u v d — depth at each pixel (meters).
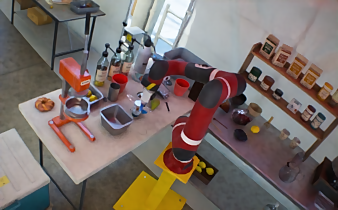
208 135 2.767
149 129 1.599
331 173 1.599
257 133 1.938
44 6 2.547
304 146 2.142
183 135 1.260
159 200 1.938
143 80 1.454
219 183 2.207
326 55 1.832
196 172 2.157
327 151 2.009
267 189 2.510
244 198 2.163
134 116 1.624
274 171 1.681
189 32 2.478
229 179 2.277
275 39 1.780
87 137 1.392
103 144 1.396
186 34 2.500
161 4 3.737
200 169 2.185
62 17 2.481
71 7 2.657
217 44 2.361
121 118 1.538
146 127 1.603
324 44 1.779
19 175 1.214
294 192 1.587
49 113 1.417
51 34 3.086
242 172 2.394
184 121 1.442
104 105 1.620
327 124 1.957
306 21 1.807
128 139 1.484
